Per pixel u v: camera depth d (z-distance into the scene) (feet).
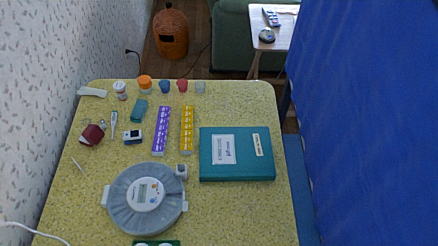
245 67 6.946
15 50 2.553
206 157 3.122
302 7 3.353
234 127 3.361
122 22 5.707
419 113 1.453
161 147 3.204
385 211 1.722
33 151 2.821
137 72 6.949
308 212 4.662
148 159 3.205
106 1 4.807
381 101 1.797
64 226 2.759
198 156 3.250
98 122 3.463
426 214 1.423
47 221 2.780
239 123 3.532
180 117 3.551
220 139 3.258
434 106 1.365
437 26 1.362
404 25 1.605
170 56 7.636
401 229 1.607
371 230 1.877
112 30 5.118
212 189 3.031
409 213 1.533
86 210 2.855
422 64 1.462
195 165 3.184
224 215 2.879
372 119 1.896
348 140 2.227
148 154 3.241
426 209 1.420
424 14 1.458
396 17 1.662
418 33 1.489
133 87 3.802
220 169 3.046
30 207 2.779
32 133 2.804
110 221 2.803
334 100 2.482
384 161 1.751
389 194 1.675
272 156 3.159
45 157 3.030
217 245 2.713
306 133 3.299
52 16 3.152
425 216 1.430
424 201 1.426
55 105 3.223
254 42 4.826
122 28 5.710
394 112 1.684
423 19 1.461
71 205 2.878
